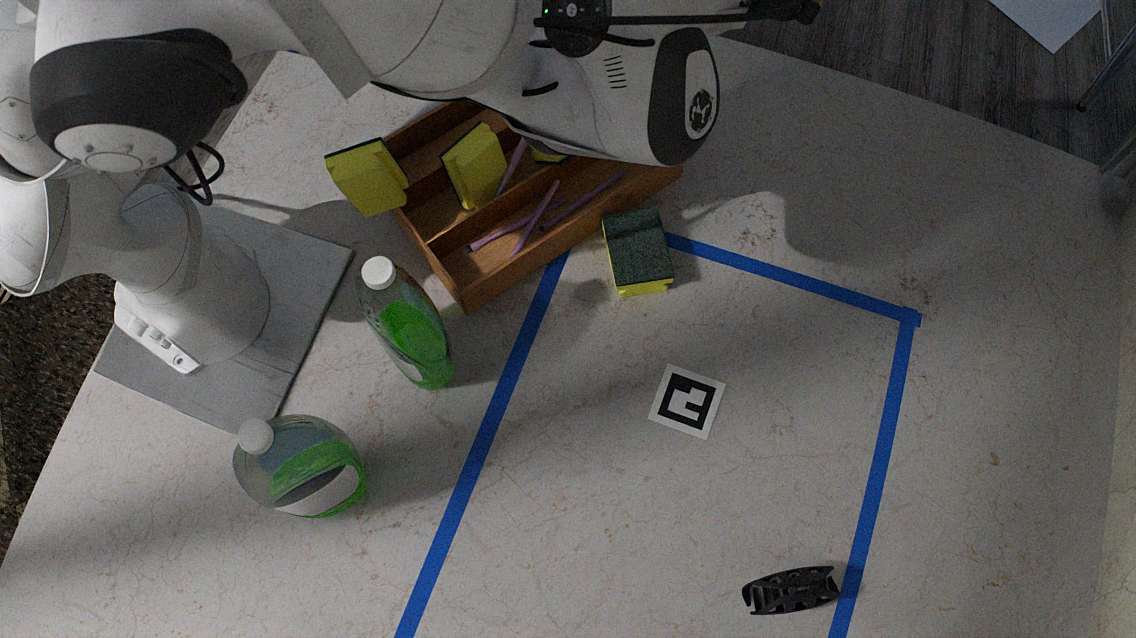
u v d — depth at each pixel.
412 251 0.981
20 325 1.784
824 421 0.881
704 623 0.797
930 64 2.046
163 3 0.341
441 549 0.835
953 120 1.048
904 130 1.041
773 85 1.074
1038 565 0.800
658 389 0.902
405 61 0.412
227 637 0.797
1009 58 2.061
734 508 0.845
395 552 0.835
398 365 0.855
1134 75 2.048
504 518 0.848
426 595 0.816
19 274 0.579
